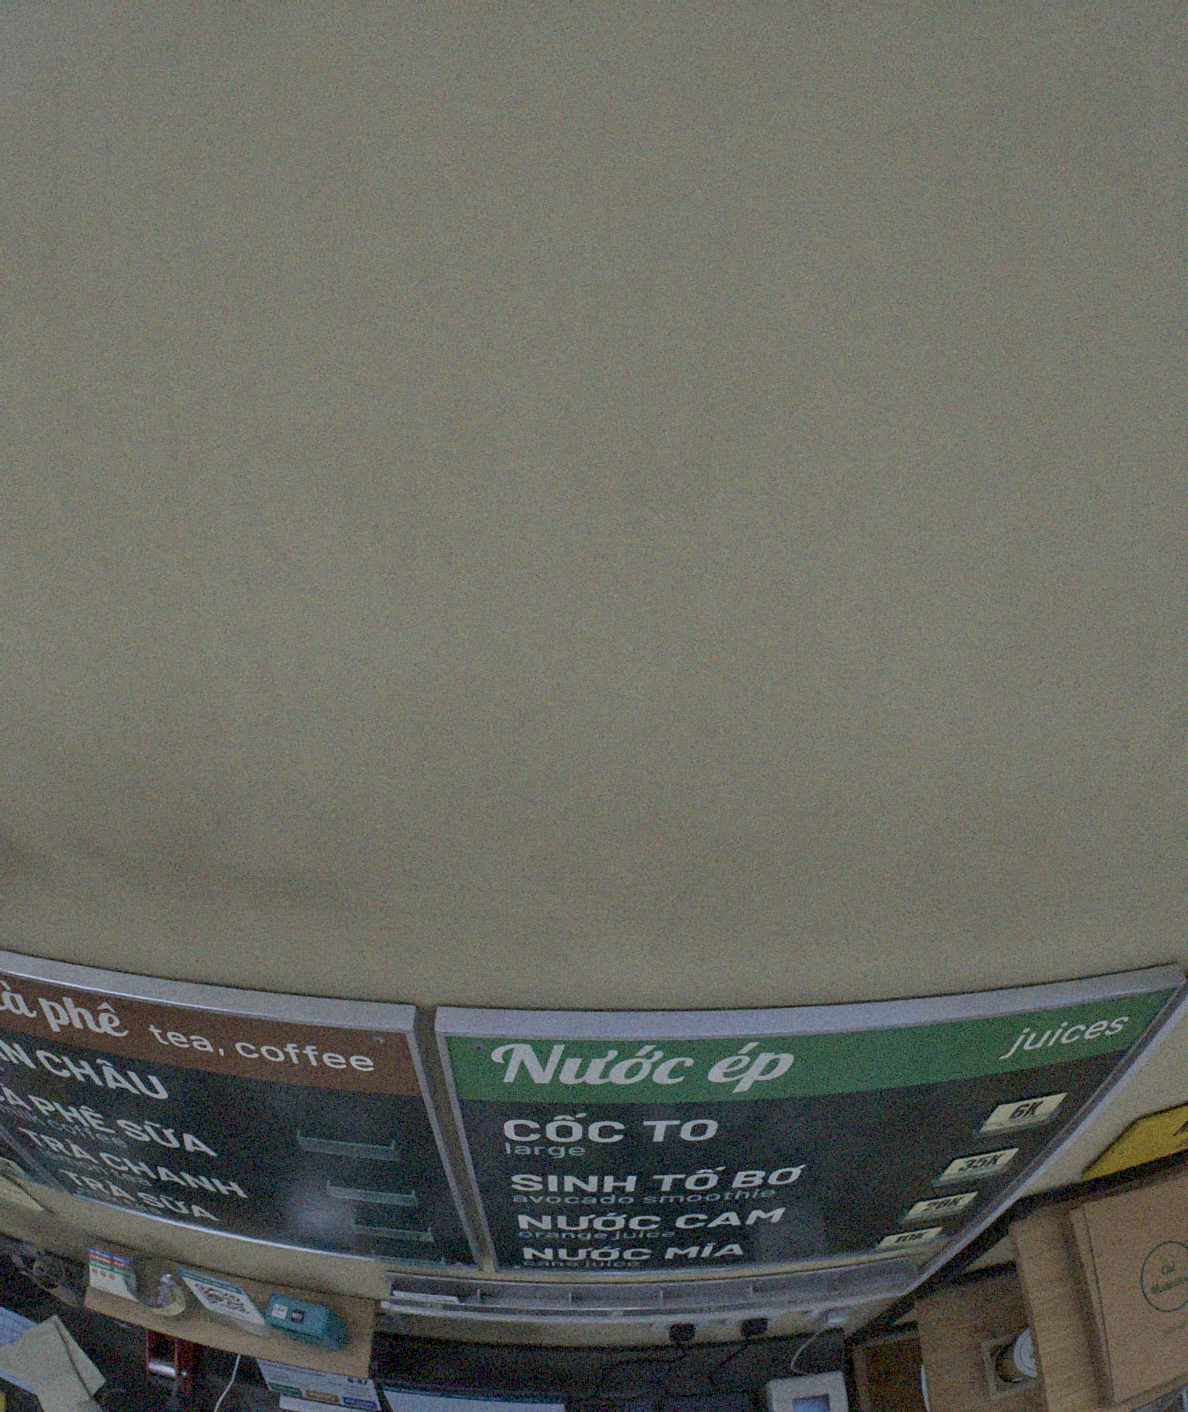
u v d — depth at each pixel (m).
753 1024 0.505
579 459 0.314
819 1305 0.993
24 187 0.222
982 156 0.233
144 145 0.223
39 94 0.195
